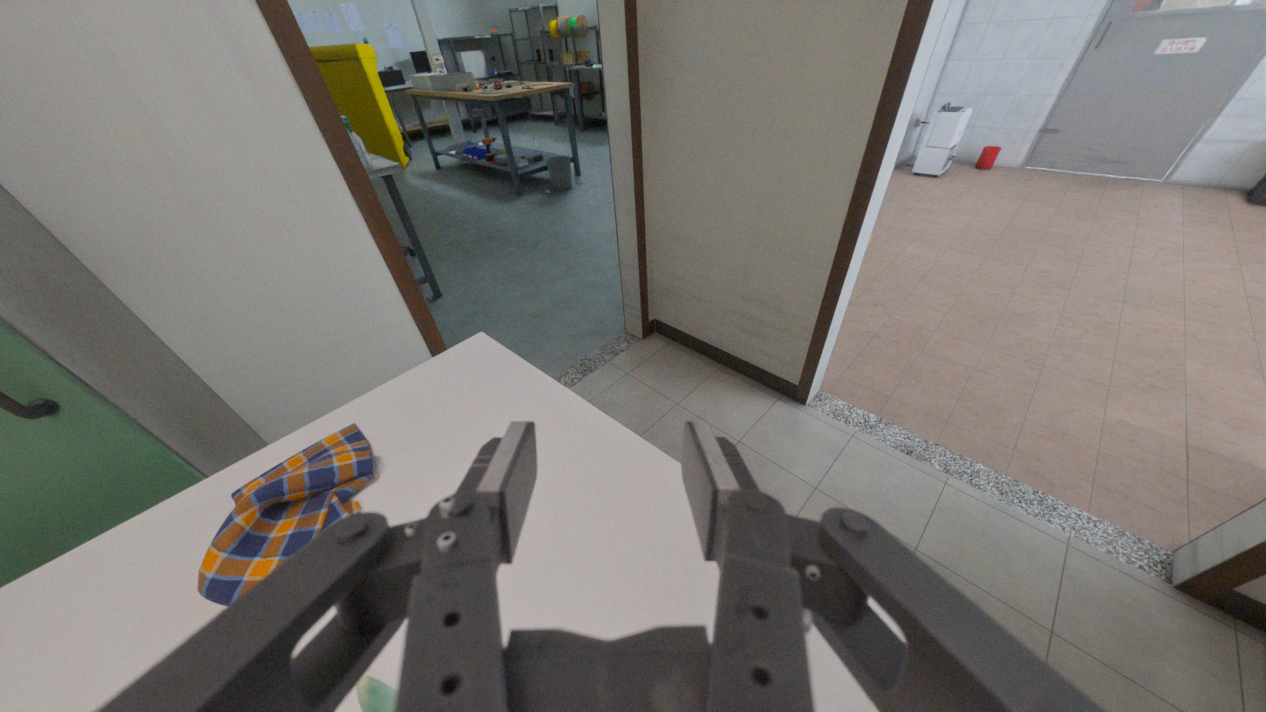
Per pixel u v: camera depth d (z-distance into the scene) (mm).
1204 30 2758
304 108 837
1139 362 1701
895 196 3353
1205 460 1339
